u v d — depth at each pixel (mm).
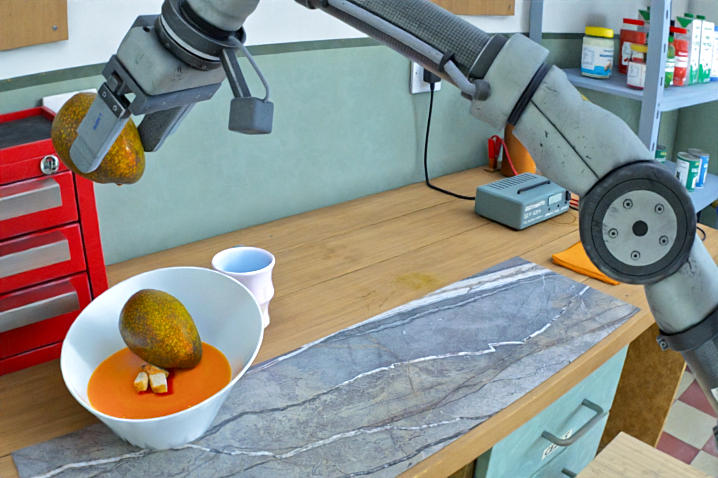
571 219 1170
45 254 633
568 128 353
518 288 906
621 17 1734
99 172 518
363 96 1191
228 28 439
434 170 1386
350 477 555
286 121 1098
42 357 697
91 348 637
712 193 1723
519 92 354
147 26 444
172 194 1001
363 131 1219
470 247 1044
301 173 1156
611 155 343
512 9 1369
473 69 367
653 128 1262
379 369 719
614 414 1404
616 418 1401
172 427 548
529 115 361
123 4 847
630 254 347
